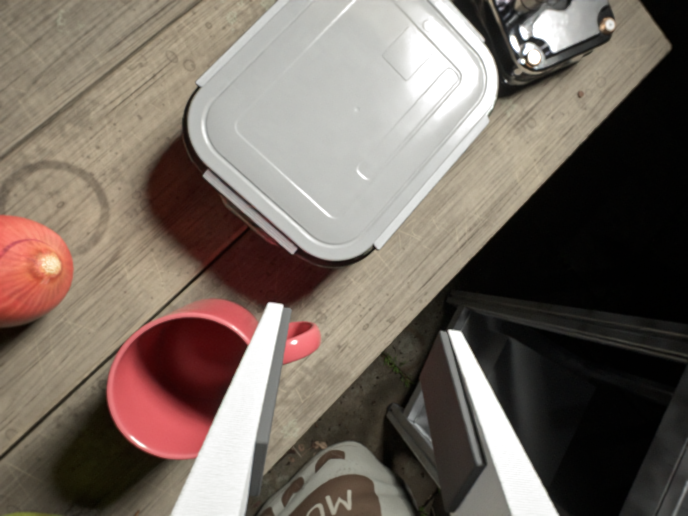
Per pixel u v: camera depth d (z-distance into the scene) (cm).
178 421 26.5
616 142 131.1
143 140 30.7
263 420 6.4
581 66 38.6
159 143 31.0
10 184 29.0
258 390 6.7
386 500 89.3
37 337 29.4
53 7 29.4
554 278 126.9
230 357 31.8
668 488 43.6
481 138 36.5
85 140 29.9
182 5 31.3
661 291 135.2
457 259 36.1
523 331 107.7
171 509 31.4
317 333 27.1
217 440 5.8
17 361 29.1
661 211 135.1
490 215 36.8
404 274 35.1
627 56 39.6
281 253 32.9
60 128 29.6
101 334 30.3
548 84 37.9
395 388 116.5
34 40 29.2
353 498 87.4
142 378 26.5
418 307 35.4
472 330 104.6
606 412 131.4
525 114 37.4
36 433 29.4
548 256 126.4
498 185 36.9
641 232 133.6
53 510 29.7
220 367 31.7
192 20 31.4
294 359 25.0
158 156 31.0
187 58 31.3
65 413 29.8
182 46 31.3
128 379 24.1
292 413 33.2
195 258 31.6
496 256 122.7
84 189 29.9
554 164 38.1
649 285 134.2
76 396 29.9
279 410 33.0
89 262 30.1
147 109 30.8
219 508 5.0
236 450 5.7
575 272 129.0
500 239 122.9
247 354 7.3
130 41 30.5
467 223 36.3
